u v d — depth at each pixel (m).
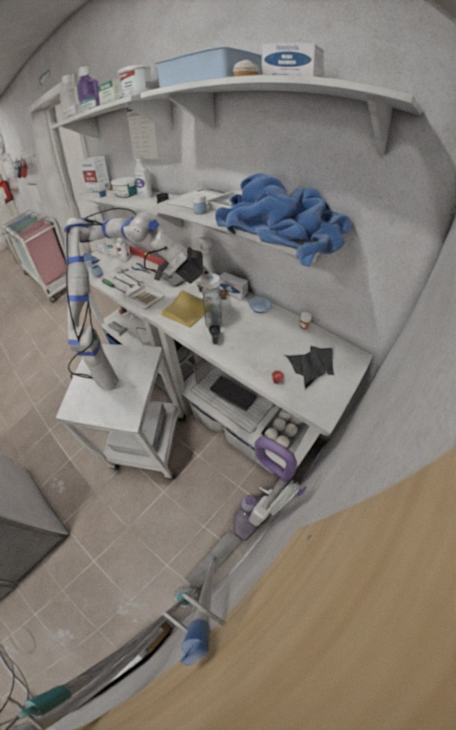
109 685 0.587
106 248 1.665
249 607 0.237
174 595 1.086
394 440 0.271
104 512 1.436
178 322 1.162
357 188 0.673
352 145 0.587
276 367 1.009
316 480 0.830
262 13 0.365
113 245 1.574
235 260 1.218
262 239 0.680
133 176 1.243
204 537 1.370
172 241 0.839
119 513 1.441
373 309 0.913
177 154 0.986
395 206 0.632
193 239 1.300
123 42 0.617
